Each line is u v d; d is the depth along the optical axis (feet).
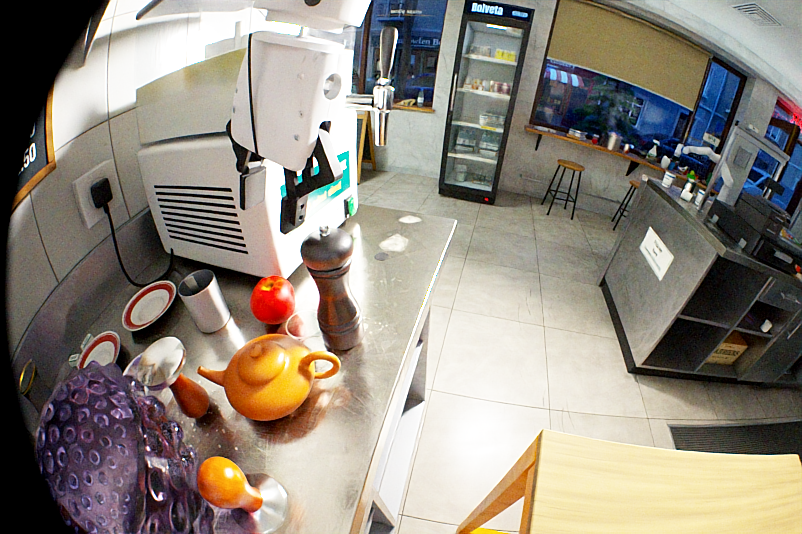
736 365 4.889
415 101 9.992
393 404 1.012
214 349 0.918
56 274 0.415
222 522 0.486
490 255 7.398
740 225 3.338
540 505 0.724
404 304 1.341
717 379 5.070
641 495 0.759
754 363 4.411
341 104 0.628
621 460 0.859
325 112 0.587
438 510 2.922
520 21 6.069
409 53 14.987
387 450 1.964
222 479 0.410
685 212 3.984
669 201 4.467
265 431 0.756
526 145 10.209
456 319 5.467
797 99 6.405
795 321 3.648
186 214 0.998
